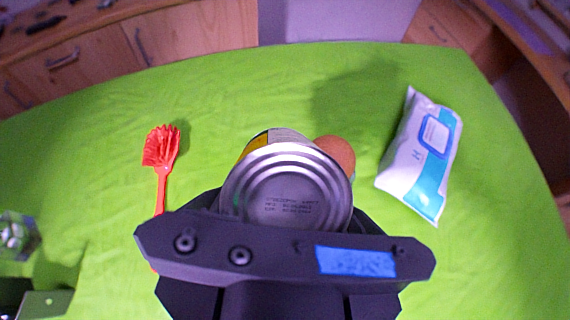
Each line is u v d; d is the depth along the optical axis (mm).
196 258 66
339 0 1078
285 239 78
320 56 555
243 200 129
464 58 651
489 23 755
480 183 443
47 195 354
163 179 385
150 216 366
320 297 79
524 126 1099
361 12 1174
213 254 68
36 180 363
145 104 460
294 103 483
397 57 590
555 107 860
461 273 357
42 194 353
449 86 568
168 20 587
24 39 452
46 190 358
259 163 124
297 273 68
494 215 412
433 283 349
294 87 502
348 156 283
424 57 611
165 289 83
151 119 445
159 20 575
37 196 349
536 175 473
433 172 359
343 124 471
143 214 366
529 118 1050
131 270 324
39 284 281
